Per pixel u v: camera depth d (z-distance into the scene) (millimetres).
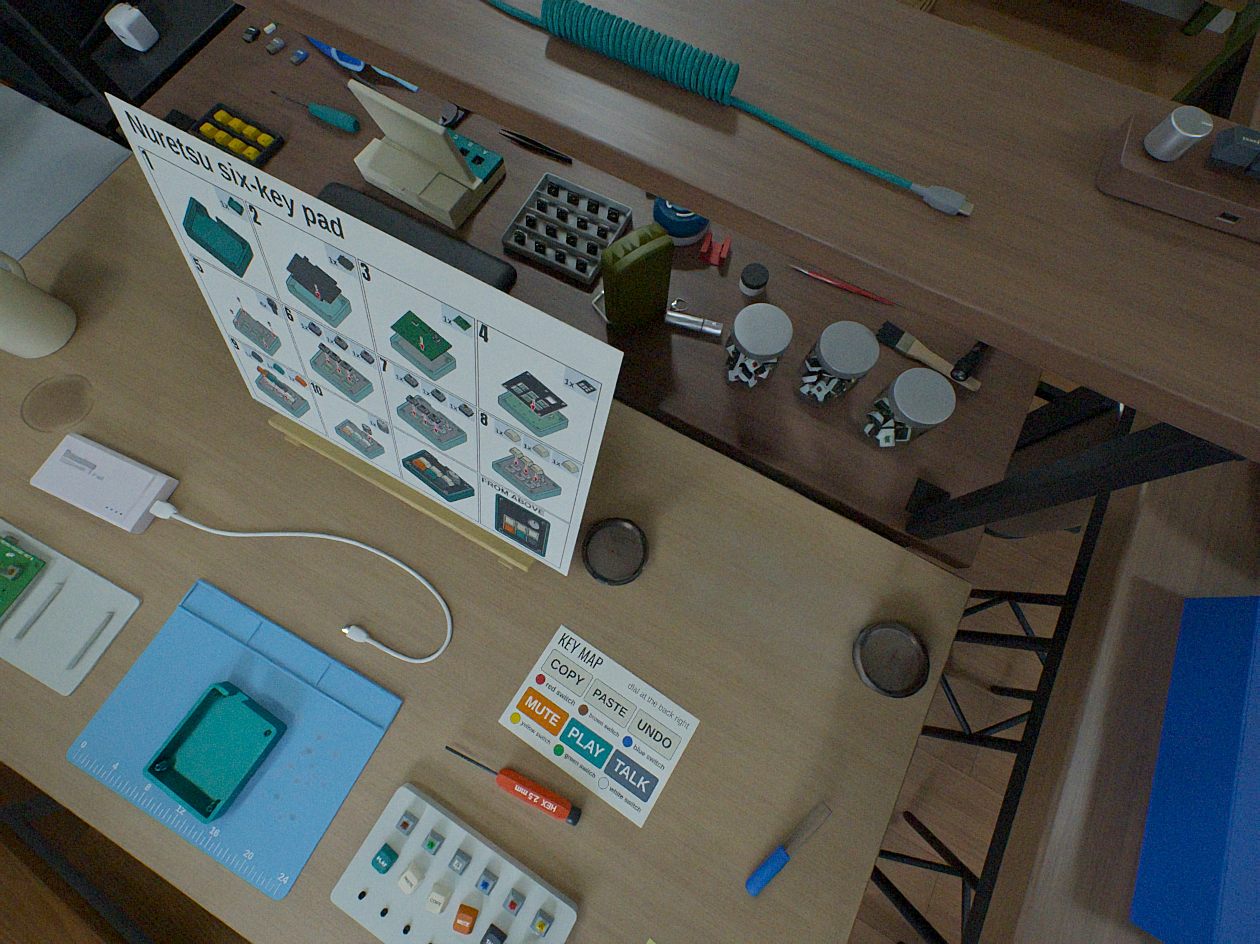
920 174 306
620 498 578
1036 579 1327
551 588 550
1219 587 418
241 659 526
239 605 539
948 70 329
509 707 517
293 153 734
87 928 718
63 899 729
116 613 538
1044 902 358
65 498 559
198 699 500
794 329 662
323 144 738
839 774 504
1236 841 326
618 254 538
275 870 477
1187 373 271
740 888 477
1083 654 414
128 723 510
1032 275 287
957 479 608
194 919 904
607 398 346
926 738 1222
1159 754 383
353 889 465
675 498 579
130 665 527
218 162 364
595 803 495
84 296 644
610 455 592
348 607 543
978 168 307
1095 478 355
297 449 591
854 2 345
